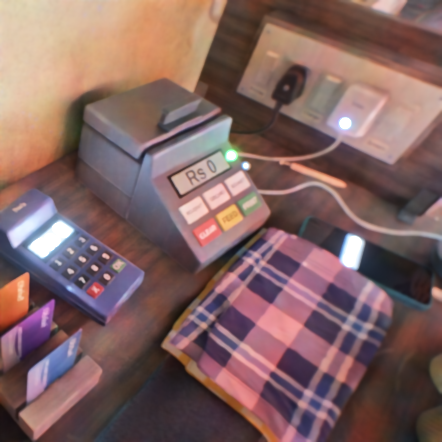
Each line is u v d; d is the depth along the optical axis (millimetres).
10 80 433
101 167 491
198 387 359
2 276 438
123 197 484
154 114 463
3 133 474
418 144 492
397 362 411
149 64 612
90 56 503
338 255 487
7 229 414
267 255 479
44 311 316
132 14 512
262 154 631
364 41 503
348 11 502
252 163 613
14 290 331
